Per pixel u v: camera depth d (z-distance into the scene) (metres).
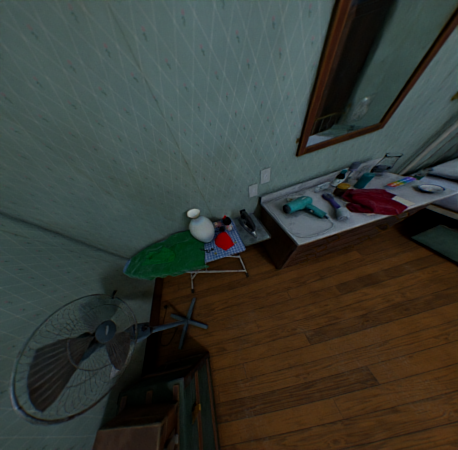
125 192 0.664
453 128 0.757
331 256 1.277
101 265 0.961
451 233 0.912
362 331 0.865
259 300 1.185
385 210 0.611
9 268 0.553
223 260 1.601
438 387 0.644
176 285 1.529
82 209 0.680
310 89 0.487
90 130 0.437
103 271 0.958
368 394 0.690
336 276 1.143
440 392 0.633
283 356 0.889
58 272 0.709
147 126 0.468
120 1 0.272
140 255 0.895
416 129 0.763
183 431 0.528
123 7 0.278
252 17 0.328
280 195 0.930
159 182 0.666
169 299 1.428
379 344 0.804
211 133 0.539
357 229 0.732
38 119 0.384
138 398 0.635
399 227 1.281
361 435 0.615
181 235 0.942
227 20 0.323
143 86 0.385
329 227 0.660
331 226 0.661
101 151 0.494
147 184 0.659
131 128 0.461
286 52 0.394
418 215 1.310
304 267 1.278
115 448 0.456
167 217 0.893
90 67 0.333
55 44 0.294
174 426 0.523
